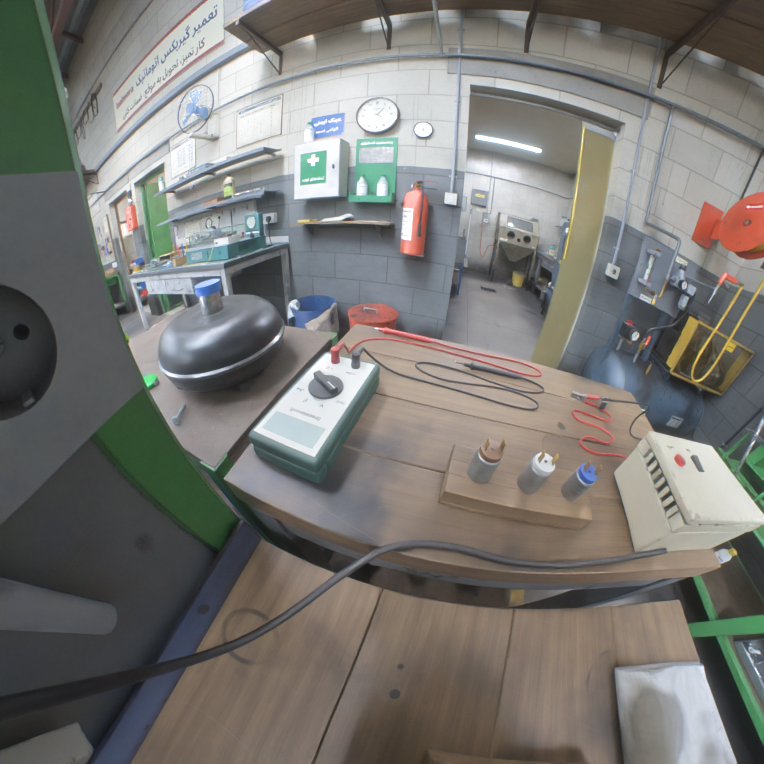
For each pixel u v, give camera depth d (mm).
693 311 695
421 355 442
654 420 989
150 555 111
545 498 196
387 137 1110
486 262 5010
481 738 70
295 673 126
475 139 3004
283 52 747
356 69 813
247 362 339
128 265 2751
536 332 2763
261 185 1502
